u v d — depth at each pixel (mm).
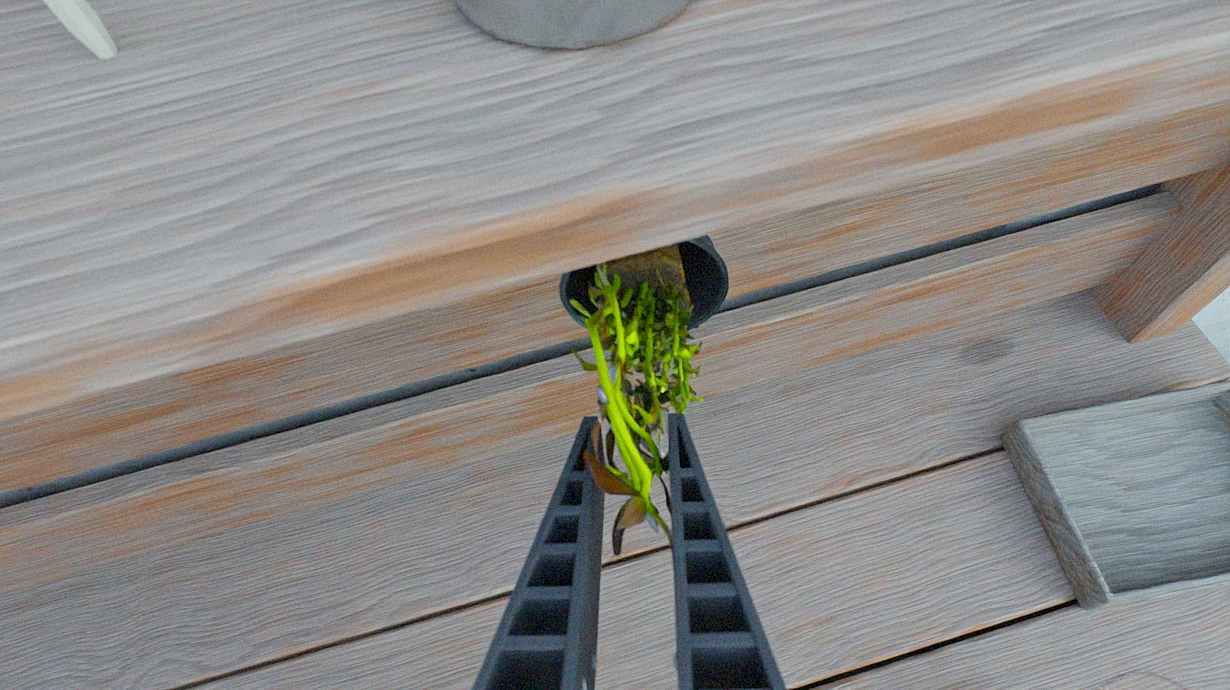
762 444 536
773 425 543
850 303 461
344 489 494
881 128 125
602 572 495
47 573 482
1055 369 549
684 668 112
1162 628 448
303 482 468
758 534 500
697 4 146
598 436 164
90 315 115
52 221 128
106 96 146
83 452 373
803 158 124
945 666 447
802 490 514
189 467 431
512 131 130
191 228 124
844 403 548
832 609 470
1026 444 488
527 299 364
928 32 136
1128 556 468
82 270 120
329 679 471
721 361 483
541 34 137
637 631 472
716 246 368
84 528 442
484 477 539
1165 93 136
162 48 154
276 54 149
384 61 145
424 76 141
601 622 477
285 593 504
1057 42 131
